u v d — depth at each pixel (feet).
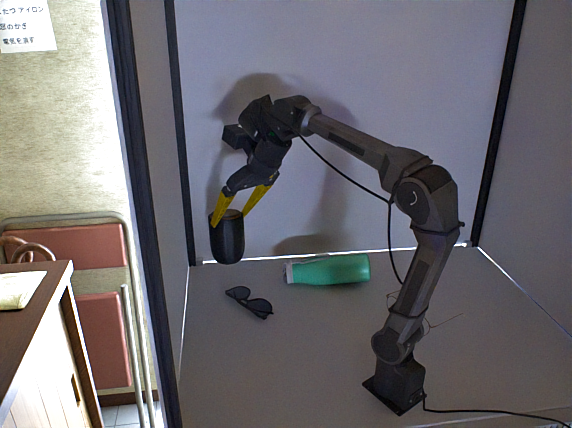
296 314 3.492
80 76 4.230
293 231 4.174
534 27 3.457
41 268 3.465
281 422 2.589
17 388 2.478
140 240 1.854
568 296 3.262
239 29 3.396
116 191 4.748
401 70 3.687
